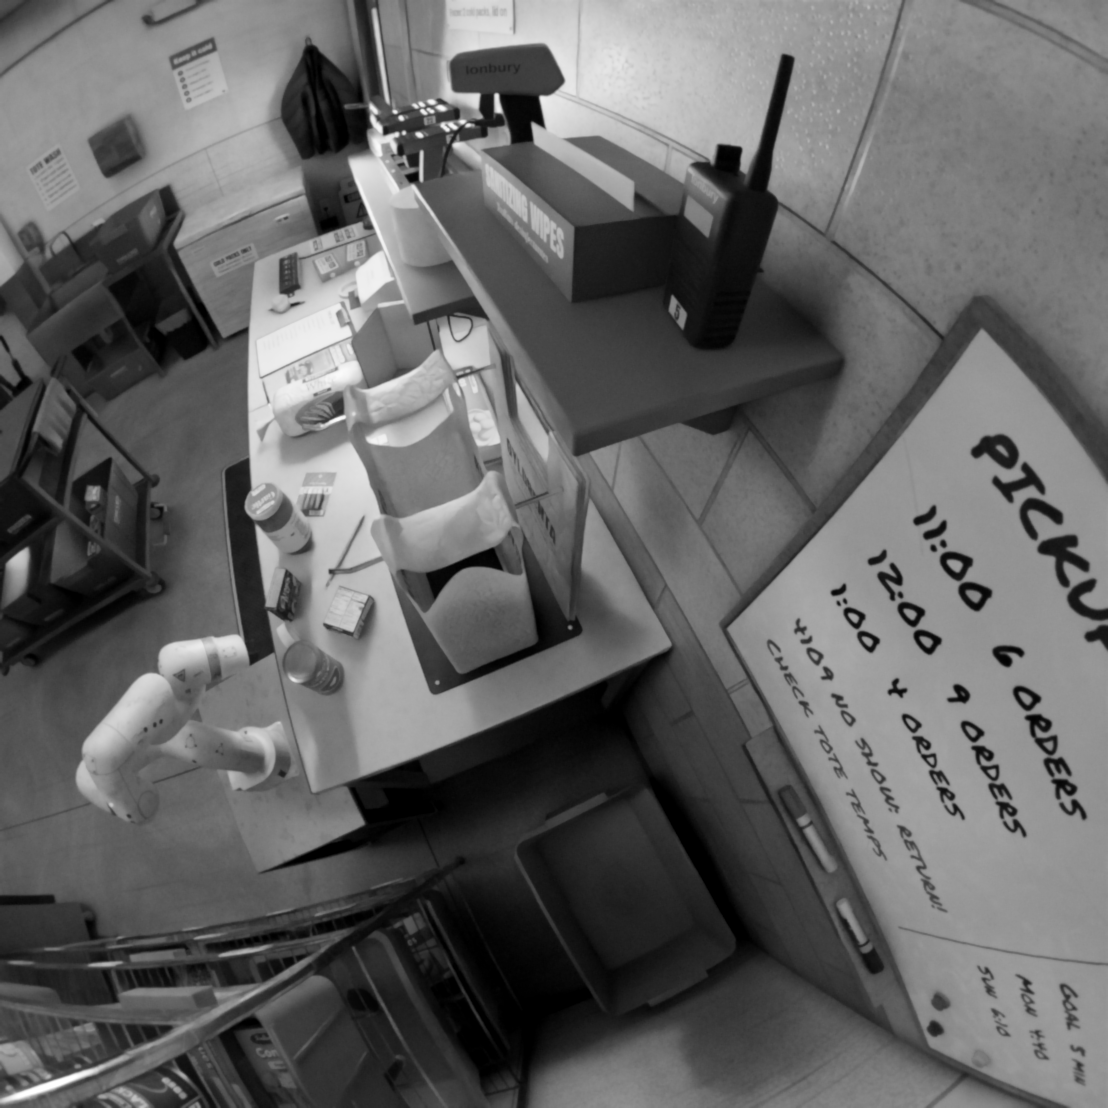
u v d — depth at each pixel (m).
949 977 0.306
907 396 0.251
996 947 0.243
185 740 0.652
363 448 0.670
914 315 0.234
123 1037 0.274
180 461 2.166
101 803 0.450
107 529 1.462
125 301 1.987
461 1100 0.625
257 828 0.832
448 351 1.223
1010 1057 0.185
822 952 0.654
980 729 0.265
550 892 1.148
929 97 0.138
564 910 1.160
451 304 0.623
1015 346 0.167
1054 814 0.197
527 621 0.755
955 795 0.298
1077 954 0.151
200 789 1.462
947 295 0.205
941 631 0.287
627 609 0.915
